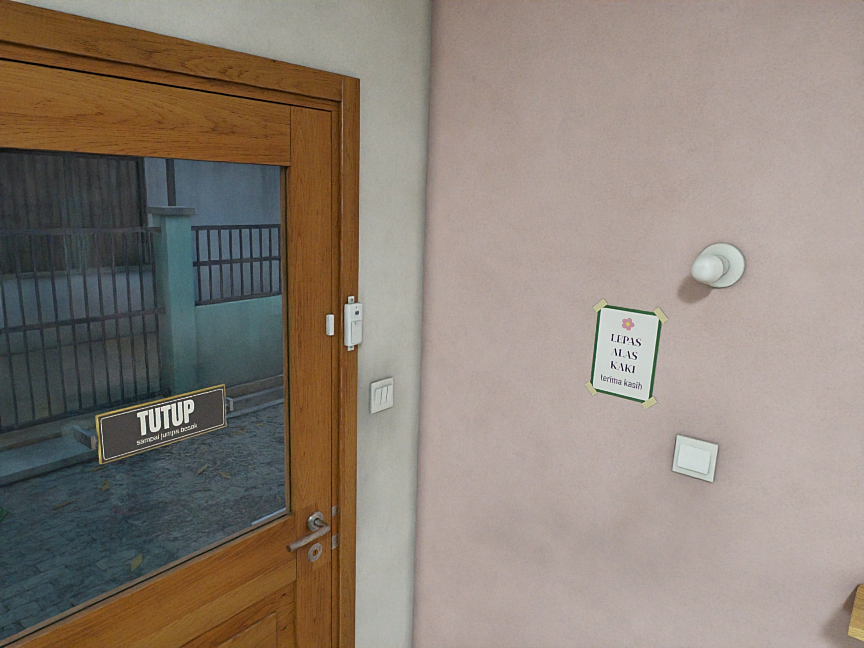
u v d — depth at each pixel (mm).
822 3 1097
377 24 1478
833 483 1195
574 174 1435
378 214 1584
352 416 1612
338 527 1655
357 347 1585
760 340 1239
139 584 1245
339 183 1462
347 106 1431
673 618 1441
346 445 1612
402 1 1529
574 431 1533
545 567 1648
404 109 1596
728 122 1218
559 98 1431
